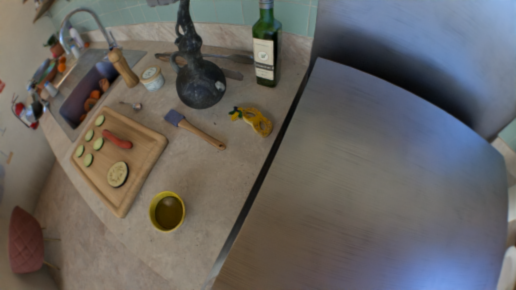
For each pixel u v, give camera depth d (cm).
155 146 43.1
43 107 61.2
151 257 32.5
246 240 23.5
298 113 32.6
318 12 40.4
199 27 58.6
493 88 22.2
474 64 23.7
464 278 13.5
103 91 76.9
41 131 125.1
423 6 23.8
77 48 82.3
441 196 22.8
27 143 106.2
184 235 35.0
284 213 25.0
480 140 26.5
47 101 64.0
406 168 26.2
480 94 27.4
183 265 31.9
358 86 35.2
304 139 30.2
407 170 26.0
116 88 59.5
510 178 27.4
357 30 39.5
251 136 45.2
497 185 19.8
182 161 43.2
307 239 23.0
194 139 45.8
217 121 47.9
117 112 50.1
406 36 32.8
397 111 31.8
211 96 43.1
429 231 20.5
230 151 43.6
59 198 128.6
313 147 29.4
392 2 28.0
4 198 67.2
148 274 101.1
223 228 35.6
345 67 38.1
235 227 38.2
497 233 14.3
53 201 126.5
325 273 20.5
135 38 76.3
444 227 20.1
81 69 75.8
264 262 21.9
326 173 27.2
